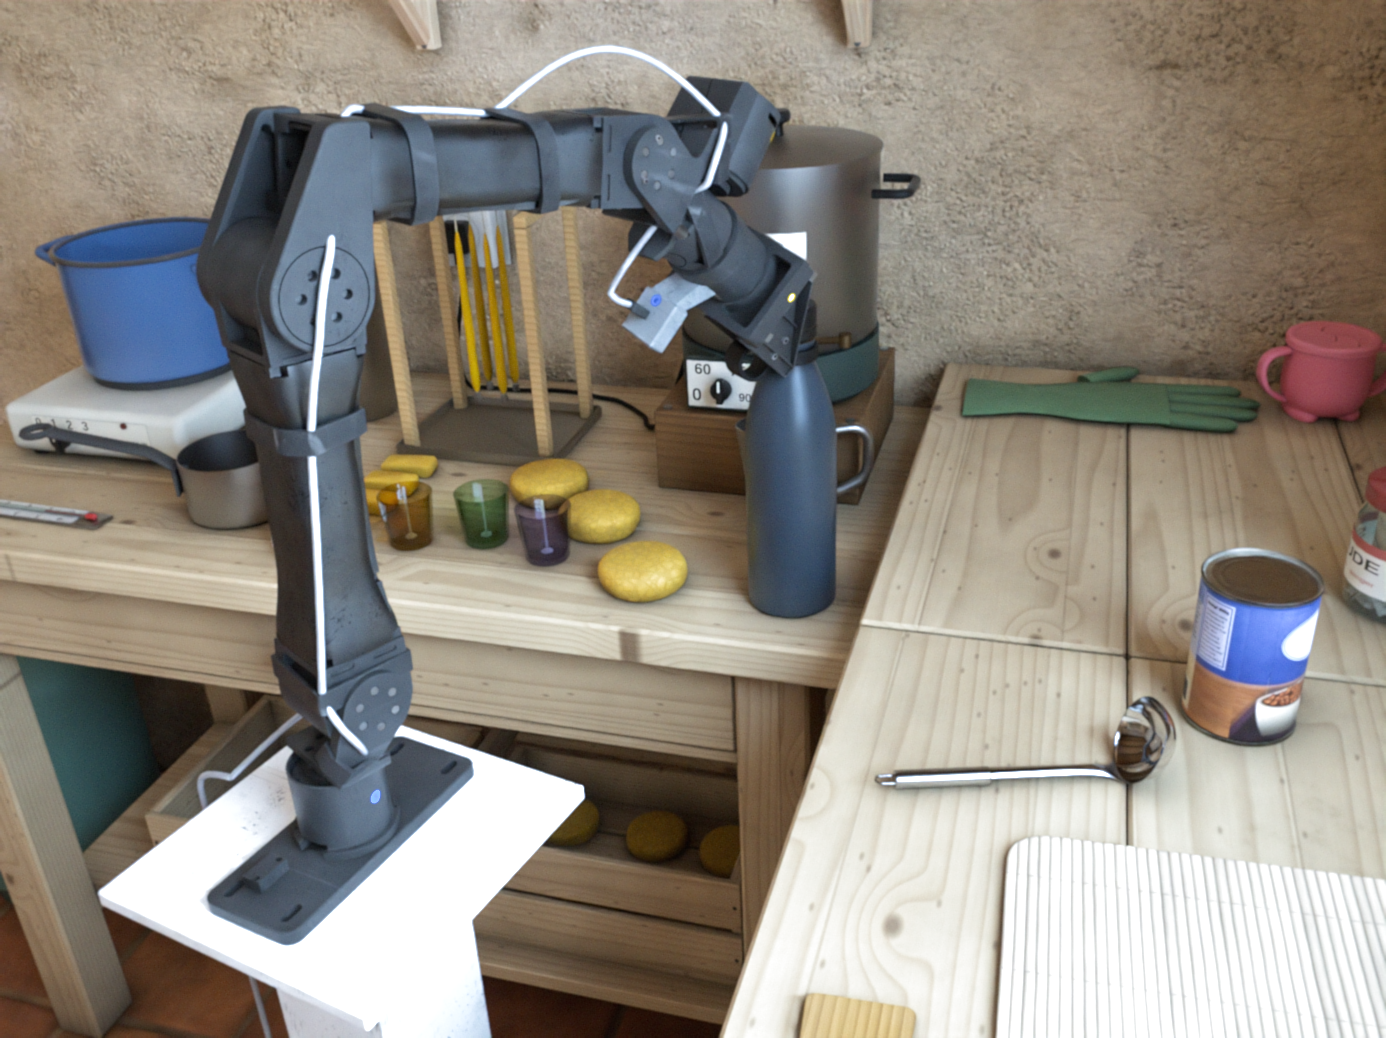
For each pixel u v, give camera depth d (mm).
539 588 1227
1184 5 1321
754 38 1451
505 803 892
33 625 1438
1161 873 768
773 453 1085
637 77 1509
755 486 1113
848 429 1274
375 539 1331
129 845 1797
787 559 1128
